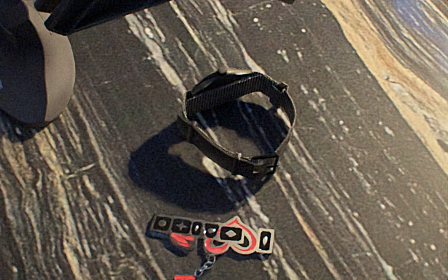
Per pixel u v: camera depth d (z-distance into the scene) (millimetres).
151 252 678
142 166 719
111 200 702
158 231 684
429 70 772
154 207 699
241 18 803
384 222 692
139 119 743
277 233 687
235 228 686
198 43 787
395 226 690
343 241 683
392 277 667
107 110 748
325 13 806
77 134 735
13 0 719
